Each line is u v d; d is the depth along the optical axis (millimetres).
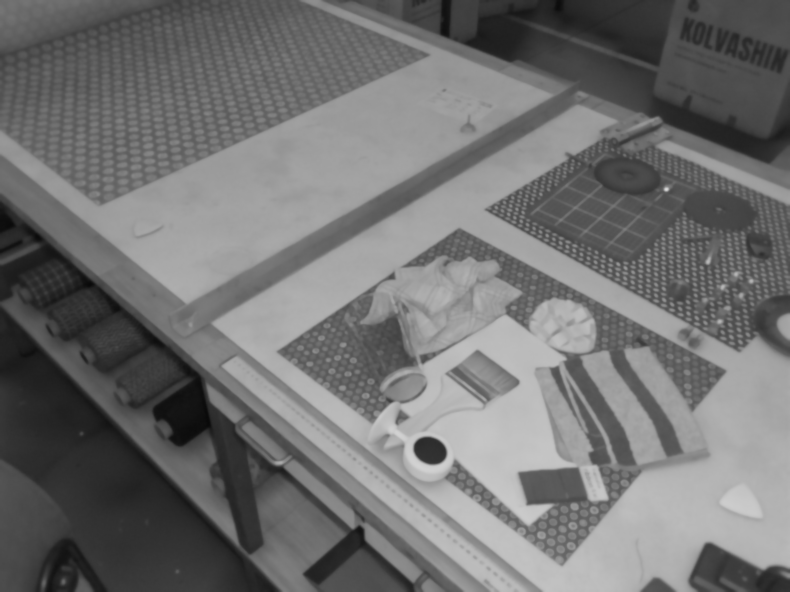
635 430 1016
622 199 1454
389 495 966
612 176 1507
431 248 1343
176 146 1584
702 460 1017
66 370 2038
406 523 944
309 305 1233
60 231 1371
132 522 1963
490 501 967
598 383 1076
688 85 3518
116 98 1733
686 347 1171
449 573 896
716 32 3316
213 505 1738
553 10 4446
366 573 1616
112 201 1440
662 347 1169
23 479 1364
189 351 1156
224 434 1386
